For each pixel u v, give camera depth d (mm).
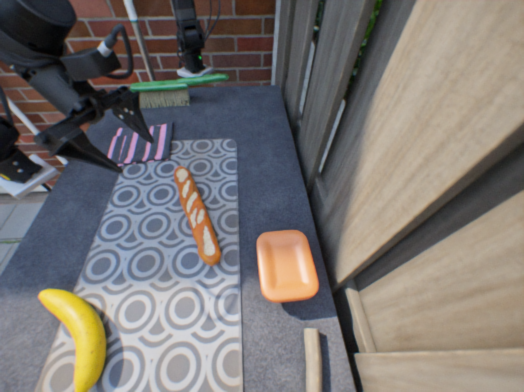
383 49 281
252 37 910
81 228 438
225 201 474
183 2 628
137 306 354
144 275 383
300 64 548
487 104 137
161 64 969
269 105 691
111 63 274
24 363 313
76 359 291
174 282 376
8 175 462
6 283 376
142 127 389
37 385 297
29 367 311
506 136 128
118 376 303
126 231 432
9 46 255
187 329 336
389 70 224
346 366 313
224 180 509
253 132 614
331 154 466
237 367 310
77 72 264
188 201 443
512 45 123
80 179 511
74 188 496
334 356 320
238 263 396
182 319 344
